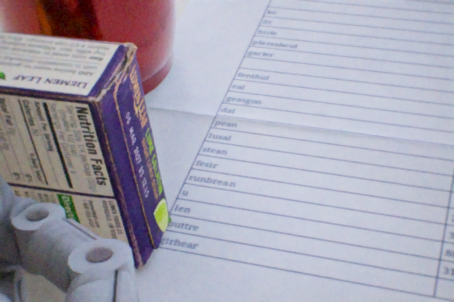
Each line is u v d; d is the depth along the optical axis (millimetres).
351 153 298
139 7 300
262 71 337
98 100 216
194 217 282
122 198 243
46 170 242
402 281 255
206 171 298
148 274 266
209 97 328
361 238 269
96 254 189
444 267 257
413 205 277
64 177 242
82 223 255
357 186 286
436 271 257
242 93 328
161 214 270
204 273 264
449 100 314
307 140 305
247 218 280
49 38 240
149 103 329
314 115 315
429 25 349
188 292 259
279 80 332
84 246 193
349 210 278
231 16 367
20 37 241
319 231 273
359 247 266
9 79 227
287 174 293
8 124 232
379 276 257
